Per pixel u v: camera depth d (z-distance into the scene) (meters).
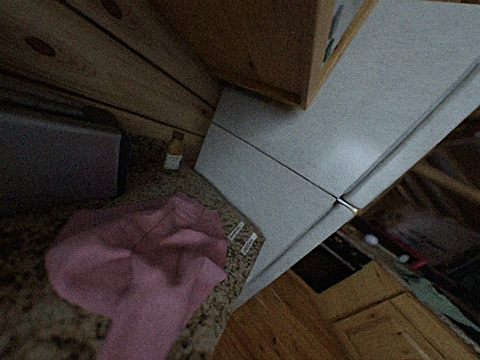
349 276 1.007
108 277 0.152
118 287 0.150
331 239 1.040
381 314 0.790
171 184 0.404
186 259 0.207
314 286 1.140
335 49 0.234
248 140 0.466
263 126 0.429
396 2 0.239
